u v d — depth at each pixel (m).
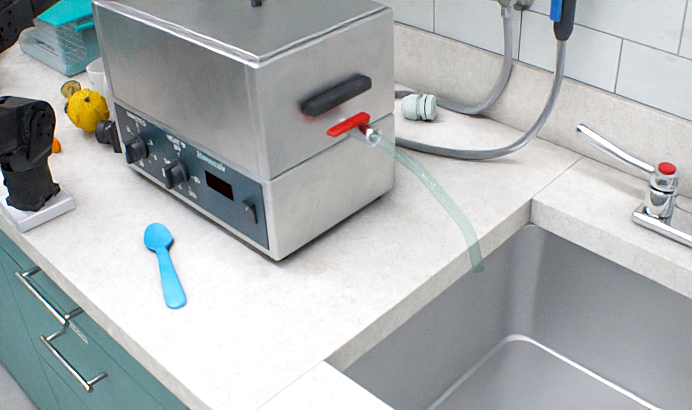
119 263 0.882
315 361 0.745
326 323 0.788
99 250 0.904
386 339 0.834
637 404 0.970
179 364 0.747
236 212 0.866
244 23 0.794
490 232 0.908
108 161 1.073
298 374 0.732
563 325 1.023
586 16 0.945
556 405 0.979
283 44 0.743
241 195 0.840
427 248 0.883
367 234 0.909
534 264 1.009
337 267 0.862
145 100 0.910
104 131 1.083
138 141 0.957
